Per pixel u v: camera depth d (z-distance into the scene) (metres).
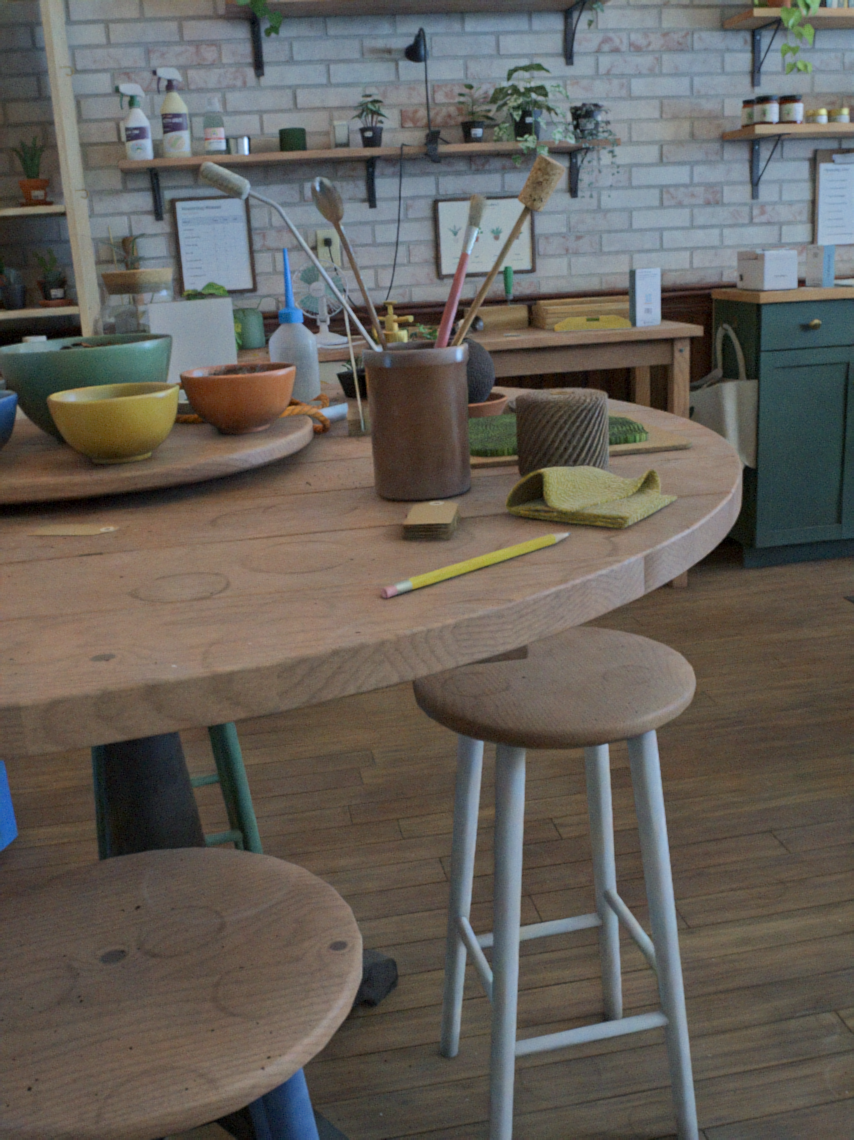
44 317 3.401
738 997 1.656
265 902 0.876
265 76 3.323
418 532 0.818
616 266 3.676
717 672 2.868
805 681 2.779
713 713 2.630
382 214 3.497
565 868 2.027
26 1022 0.750
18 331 3.371
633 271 3.348
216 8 3.250
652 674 1.278
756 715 2.606
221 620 0.666
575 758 2.448
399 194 3.294
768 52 3.572
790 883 1.935
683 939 1.802
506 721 1.180
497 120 3.479
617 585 0.737
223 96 3.321
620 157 3.580
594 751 1.437
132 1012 0.757
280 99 3.350
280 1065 0.705
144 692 0.579
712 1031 1.588
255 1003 0.757
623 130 3.558
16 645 0.643
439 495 0.936
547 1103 1.474
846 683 2.752
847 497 3.646
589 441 0.960
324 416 1.240
